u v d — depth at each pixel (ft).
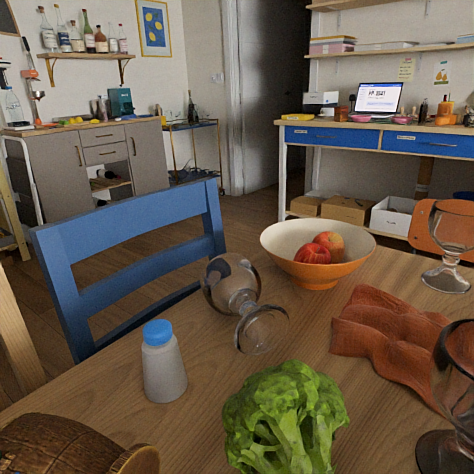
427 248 3.501
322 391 1.160
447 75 7.527
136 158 9.715
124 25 10.019
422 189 8.059
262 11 11.138
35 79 7.995
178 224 10.255
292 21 13.539
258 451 1.110
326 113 8.065
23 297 6.892
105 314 6.304
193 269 7.716
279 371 1.168
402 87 7.766
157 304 2.541
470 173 7.882
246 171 12.451
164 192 2.418
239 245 8.786
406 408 1.507
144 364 1.534
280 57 12.363
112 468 0.974
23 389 1.898
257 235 9.330
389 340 1.752
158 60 11.167
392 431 1.410
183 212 2.578
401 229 7.402
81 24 9.111
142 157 9.858
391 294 2.310
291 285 2.444
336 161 9.799
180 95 12.159
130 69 10.493
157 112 10.965
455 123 6.399
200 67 11.704
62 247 1.894
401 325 1.855
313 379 1.159
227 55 10.818
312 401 1.049
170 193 2.454
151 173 10.217
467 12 7.014
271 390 1.053
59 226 1.884
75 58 9.013
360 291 2.300
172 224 10.269
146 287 7.097
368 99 8.247
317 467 1.056
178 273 7.576
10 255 8.159
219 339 1.954
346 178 9.783
